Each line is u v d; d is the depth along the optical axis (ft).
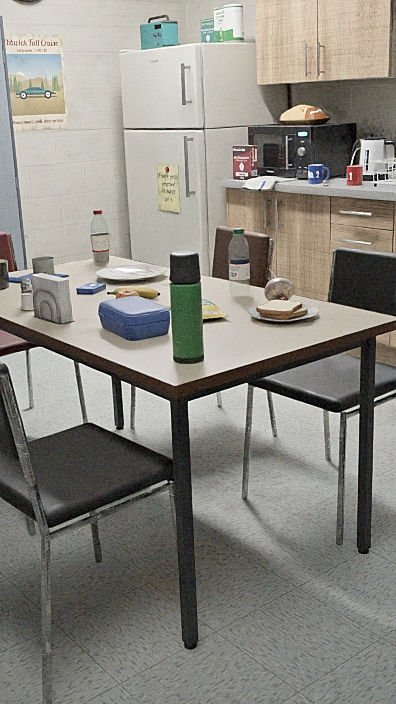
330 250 13.764
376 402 8.327
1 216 14.888
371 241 13.028
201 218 15.432
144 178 16.566
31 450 7.064
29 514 6.123
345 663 6.573
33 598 7.617
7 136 14.650
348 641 6.837
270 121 16.026
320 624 7.073
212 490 9.592
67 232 17.533
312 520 8.819
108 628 7.135
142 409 12.231
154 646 6.873
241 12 15.538
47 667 6.152
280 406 12.128
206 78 14.843
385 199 12.475
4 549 8.487
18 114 16.281
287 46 14.694
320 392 8.173
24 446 5.688
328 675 6.445
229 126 15.407
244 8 16.801
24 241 15.279
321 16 13.945
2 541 8.646
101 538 8.626
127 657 6.750
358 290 9.153
